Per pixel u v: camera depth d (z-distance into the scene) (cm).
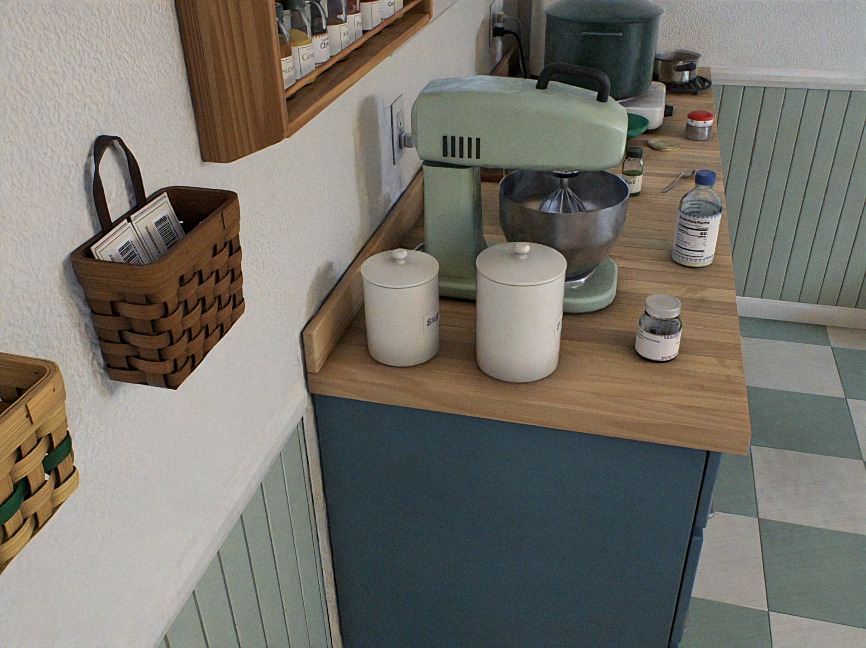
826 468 231.0
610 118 118.9
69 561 71.9
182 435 88.5
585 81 201.5
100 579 76.8
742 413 109.8
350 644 154.7
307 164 113.2
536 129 120.9
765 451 237.8
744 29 253.3
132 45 72.1
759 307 298.2
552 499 122.4
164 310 68.0
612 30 193.9
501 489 124.1
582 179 139.4
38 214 63.1
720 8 252.0
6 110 58.8
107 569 77.7
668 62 233.9
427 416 120.4
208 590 99.1
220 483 98.7
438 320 121.3
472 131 123.4
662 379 116.8
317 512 134.0
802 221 279.3
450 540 132.8
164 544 87.5
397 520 133.6
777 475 229.1
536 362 115.1
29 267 62.9
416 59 159.5
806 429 245.8
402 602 144.2
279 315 109.9
